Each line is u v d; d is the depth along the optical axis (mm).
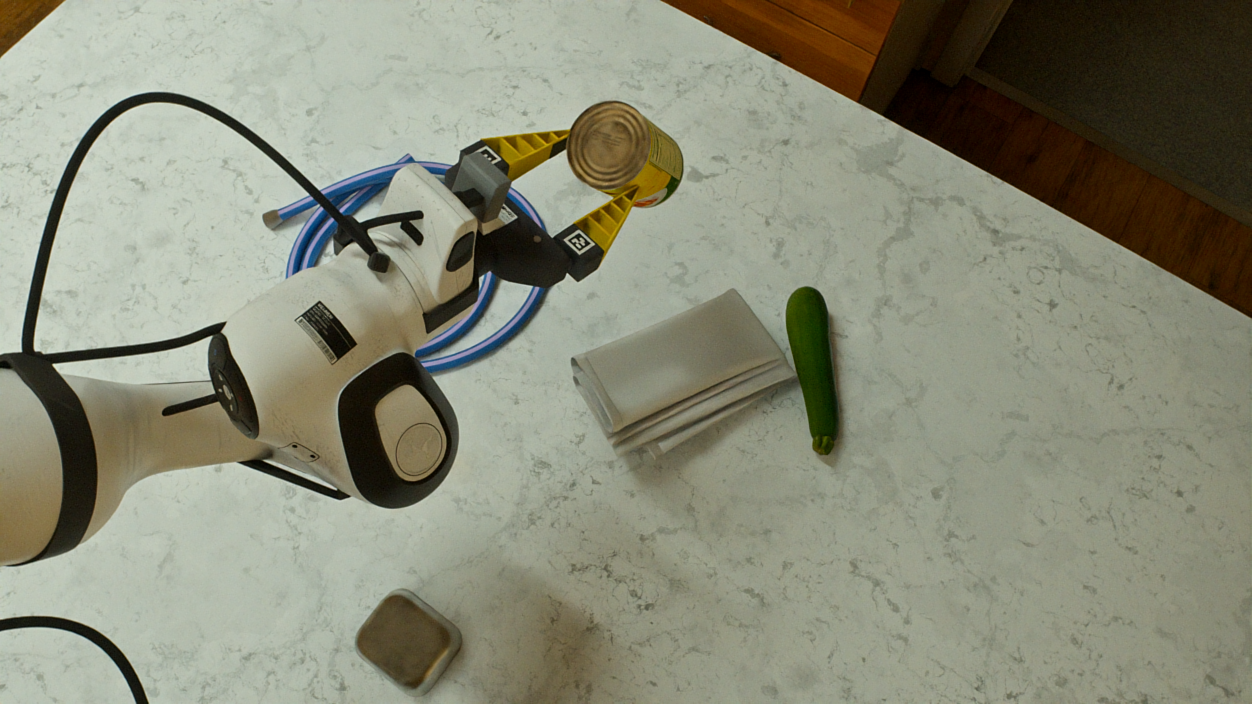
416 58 1182
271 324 527
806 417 999
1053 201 1937
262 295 550
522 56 1186
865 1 1258
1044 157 1981
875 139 1144
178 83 1162
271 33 1196
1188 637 912
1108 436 996
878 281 1066
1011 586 931
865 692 889
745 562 937
